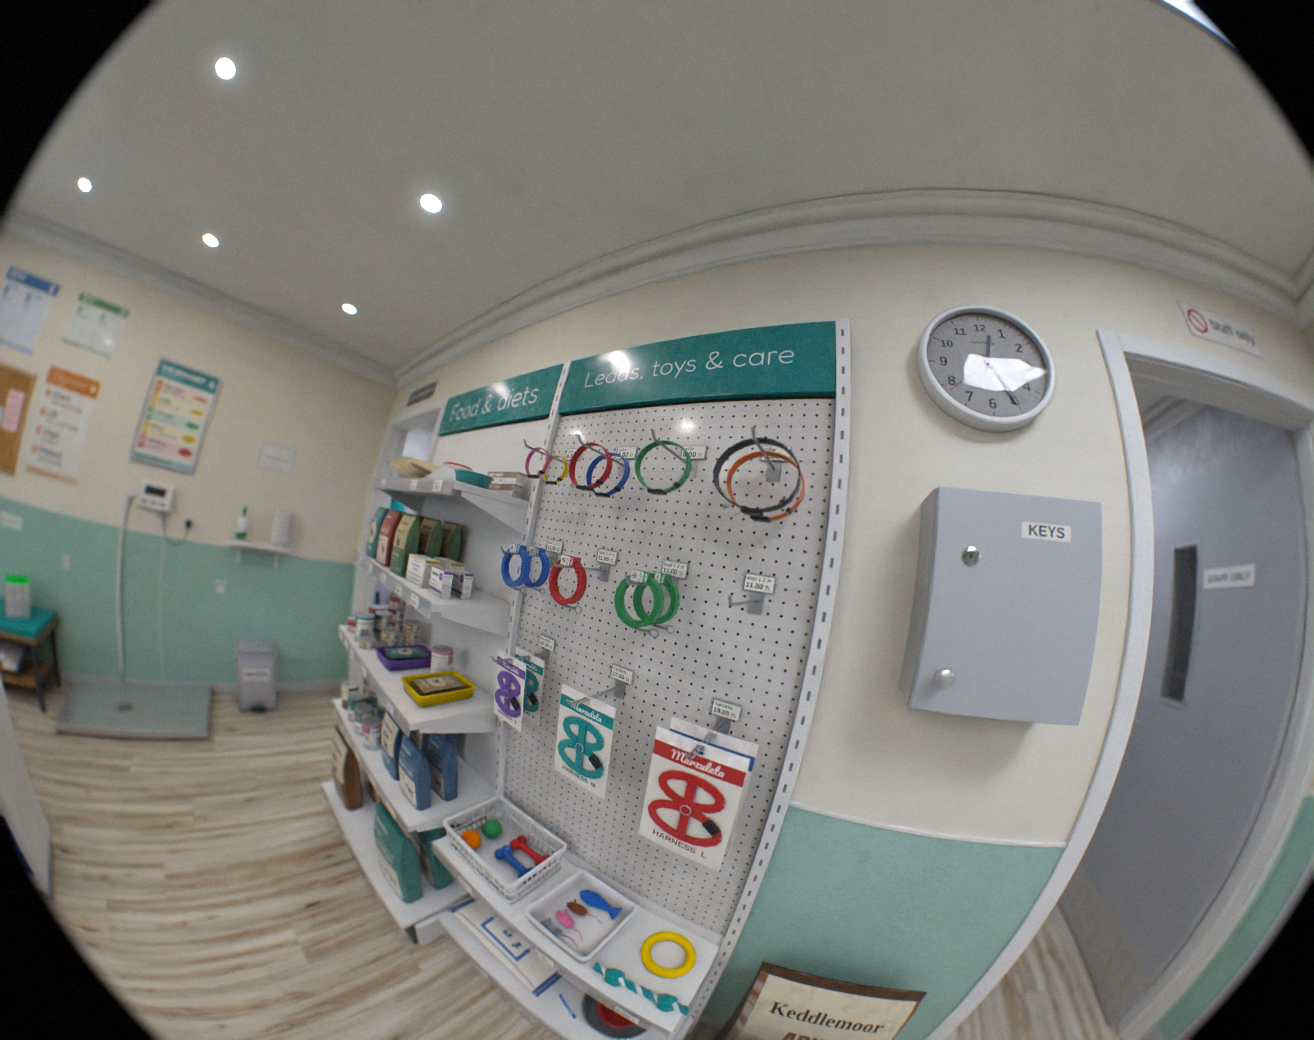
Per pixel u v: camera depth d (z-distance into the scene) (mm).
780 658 620
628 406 913
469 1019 325
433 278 1132
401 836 654
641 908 607
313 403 1641
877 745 534
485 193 747
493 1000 417
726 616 686
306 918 378
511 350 1367
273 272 884
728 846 526
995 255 539
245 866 387
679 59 379
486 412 1245
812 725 600
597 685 797
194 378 915
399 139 501
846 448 614
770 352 728
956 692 400
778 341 723
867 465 646
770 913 515
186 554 980
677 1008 317
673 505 789
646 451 701
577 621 859
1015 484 497
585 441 960
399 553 949
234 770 721
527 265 1084
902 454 615
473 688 913
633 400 886
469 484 823
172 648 843
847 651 601
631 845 668
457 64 339
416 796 699
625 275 1058
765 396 733
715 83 428
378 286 1142
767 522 631
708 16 278
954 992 241
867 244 700
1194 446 555
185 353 827
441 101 426
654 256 976
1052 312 468
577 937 483
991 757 424
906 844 446
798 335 702
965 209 526
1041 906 246
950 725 479
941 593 442
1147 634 302
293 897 417
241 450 1264
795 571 639
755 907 534
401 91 364
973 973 247
